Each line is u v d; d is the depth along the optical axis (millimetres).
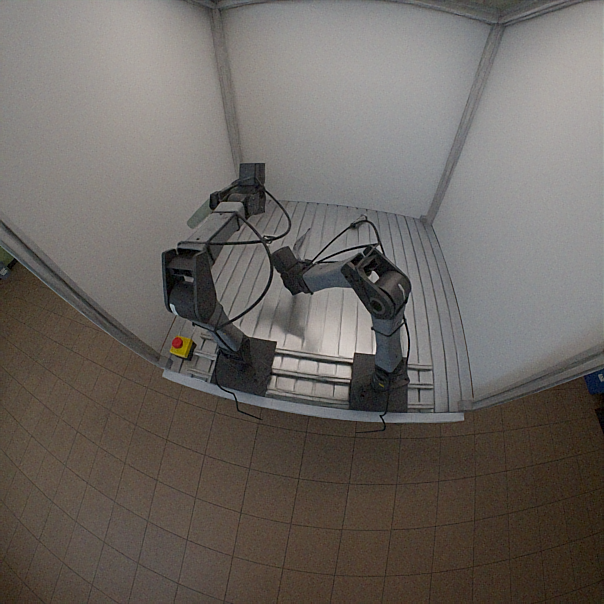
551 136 296
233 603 545
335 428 1205
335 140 920
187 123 603
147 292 632
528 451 938
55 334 1477
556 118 268
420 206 1130
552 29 191
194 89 556
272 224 1133
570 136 247
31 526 541
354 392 624
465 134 694
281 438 1169
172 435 1124
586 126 205
